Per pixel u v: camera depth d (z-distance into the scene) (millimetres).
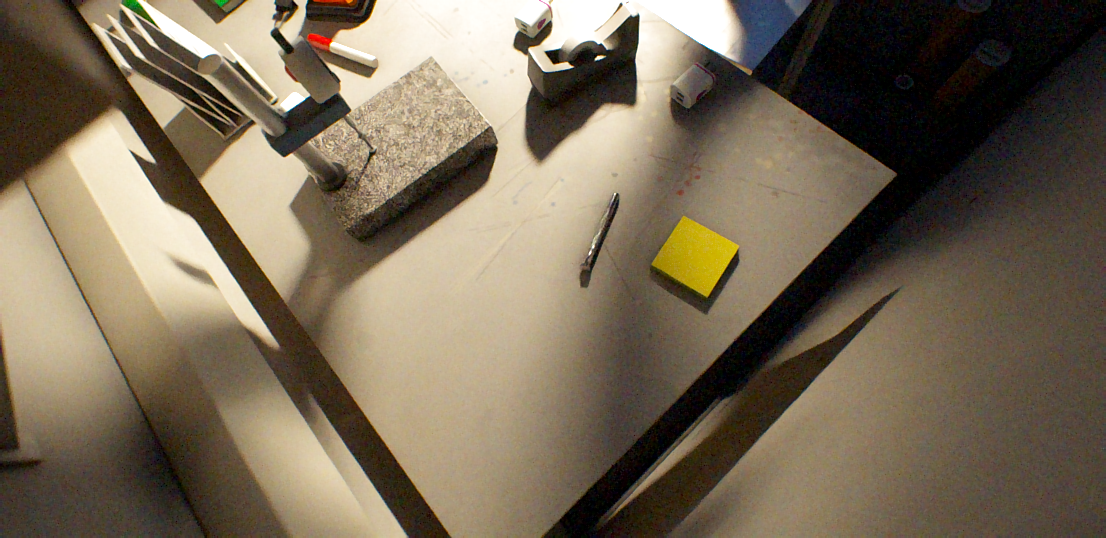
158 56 641
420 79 654
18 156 83
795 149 590
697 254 554
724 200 582
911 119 1195
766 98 618
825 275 1407
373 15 764
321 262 633
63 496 267
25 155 84
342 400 673
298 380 608
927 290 487
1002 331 283
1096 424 169
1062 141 526
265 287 755
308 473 382
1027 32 1139
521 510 503
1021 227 406
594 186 612
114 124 747
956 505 194
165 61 647
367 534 386
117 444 320
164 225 503
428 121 629
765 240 559
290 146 529
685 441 1169
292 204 669
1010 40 1176
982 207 585
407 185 602
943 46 1144
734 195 582
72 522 260
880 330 511
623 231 587
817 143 589
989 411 228
